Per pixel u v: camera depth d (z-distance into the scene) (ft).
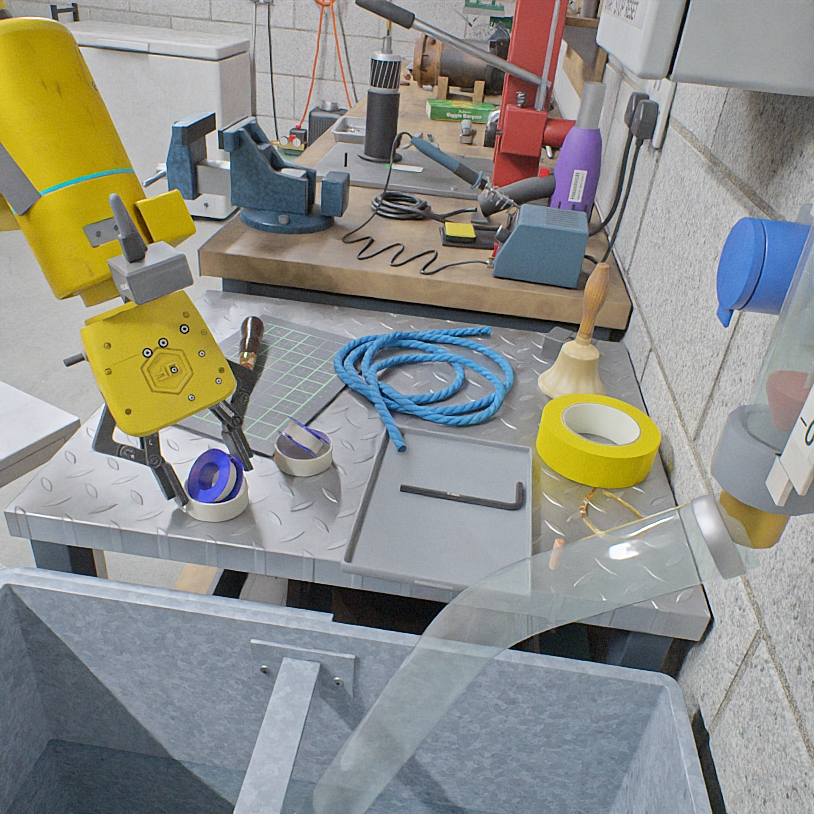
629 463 2.302
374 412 2.617
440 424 2.587
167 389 1.939
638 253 3.375
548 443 2.404
